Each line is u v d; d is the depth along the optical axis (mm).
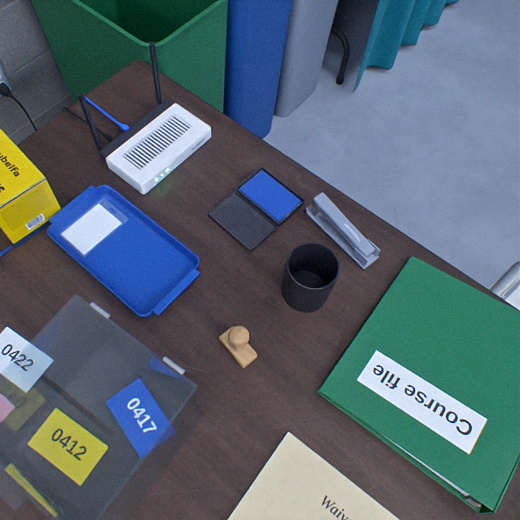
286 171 1028
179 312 878
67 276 909
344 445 777
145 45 1173
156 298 886
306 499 737
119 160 994
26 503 734
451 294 872
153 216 972
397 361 816
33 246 937
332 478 751
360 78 2069
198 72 1371
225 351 846
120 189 1001
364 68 2033
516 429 746
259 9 1418
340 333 864
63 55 1533
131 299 885
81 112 1097
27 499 736
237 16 1376
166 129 1033
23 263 920
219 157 1043
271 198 979
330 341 857
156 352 844
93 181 1010
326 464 760
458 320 845
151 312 850
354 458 768
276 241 949
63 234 945
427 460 733
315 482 748
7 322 866
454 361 808
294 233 958
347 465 764
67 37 1426
